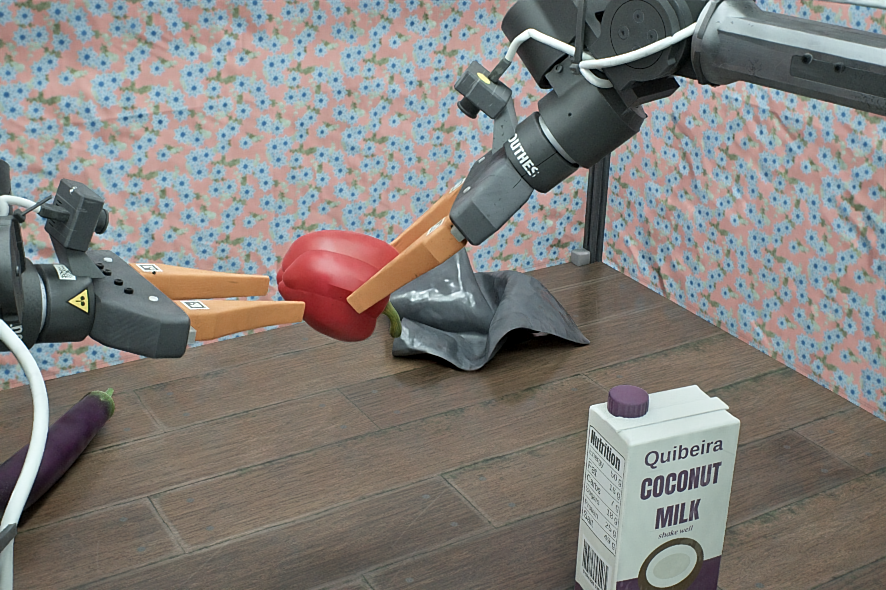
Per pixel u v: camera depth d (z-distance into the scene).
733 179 1.387
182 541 1.047
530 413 1.260
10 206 0.752
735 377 1.343
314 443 1.197
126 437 1.199
